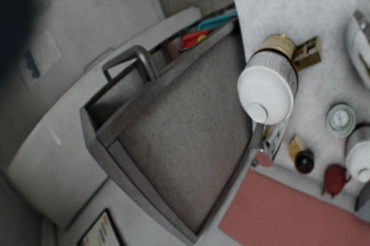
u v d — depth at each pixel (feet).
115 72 2.923
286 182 1.589
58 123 2.244
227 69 1.308
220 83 1.264
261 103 0.786
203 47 0.958
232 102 1.481
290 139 1.431
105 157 0.636
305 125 1.190
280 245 1.179
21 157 1.685
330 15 0.531
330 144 1.016
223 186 1.734
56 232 2.554
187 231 1.276
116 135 0.659
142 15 4.797
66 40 3.231
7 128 2.214
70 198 2.576
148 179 0.905
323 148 1.109
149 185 0.856
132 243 1.926
